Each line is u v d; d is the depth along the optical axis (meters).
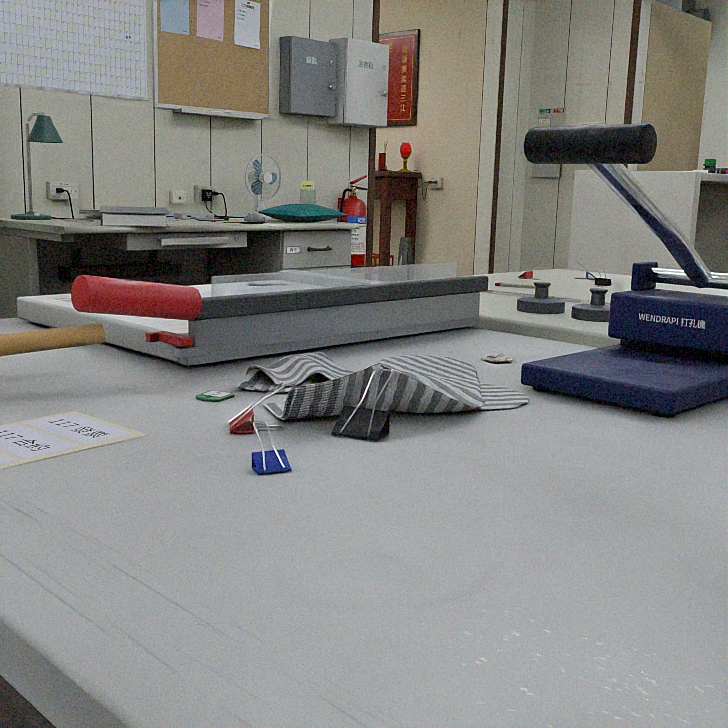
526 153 0.638
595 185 3.114
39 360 0.776
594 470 0.512
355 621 0.326
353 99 4.567
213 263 4.059
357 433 0.562
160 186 4.009
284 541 0.397
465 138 6.271
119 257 3.765
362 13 4.705
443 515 0.435
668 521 0.435
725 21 8.989
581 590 0.357
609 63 5.437
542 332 1.008
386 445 0.550
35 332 0.656
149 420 0.592
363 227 4.722
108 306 0.668
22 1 3.449
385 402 0.613
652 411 0.638
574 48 5.589
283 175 4.499
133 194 3.920
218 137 4.188
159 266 3.790
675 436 0.590
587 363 0.718
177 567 0.367
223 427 0.580
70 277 3.513
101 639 0.308
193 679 0.285
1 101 3.454
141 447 0.531
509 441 0.567
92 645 0.304
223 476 0.483
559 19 5.639
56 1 3.542
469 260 6.373
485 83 5.676
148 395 0.661
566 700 0.279
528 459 0.530
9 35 3.434
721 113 9.125
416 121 6.563
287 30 4.374
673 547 0.403
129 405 0.630
